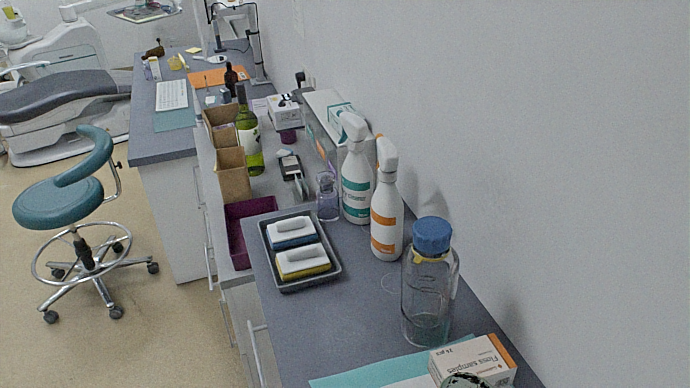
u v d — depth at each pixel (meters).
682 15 0.388
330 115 1.208
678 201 0.427
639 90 0.441
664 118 0.423
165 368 2.019
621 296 0.515
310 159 1.689
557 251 0.602
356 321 0.798
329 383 0.706
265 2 2.237
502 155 0.671
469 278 0.848
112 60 4.612
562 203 0.574
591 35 0.480
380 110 1.094
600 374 0.574
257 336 1.373
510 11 0.590
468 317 0.795
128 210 2.944
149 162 1.987
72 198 2.060
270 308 0.827
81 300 2.352
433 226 0.654
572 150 0.539
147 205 2.979
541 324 0.668
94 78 3.538
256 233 0.993
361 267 0.900
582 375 0.606
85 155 3.519
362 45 1.116
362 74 1.159
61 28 3.718
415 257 0.661
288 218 1.008
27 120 3.259
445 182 0.858
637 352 0.511
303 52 1.709
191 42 4.750
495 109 0.664
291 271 0.861
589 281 0.558
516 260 0.694
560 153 0.559
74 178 1.851
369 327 0.786
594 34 0.476
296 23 1.709
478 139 0.722
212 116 1.886
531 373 0.707
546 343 0.666
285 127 1.514
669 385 0.480
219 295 2.344
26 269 2.548
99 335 2.173
